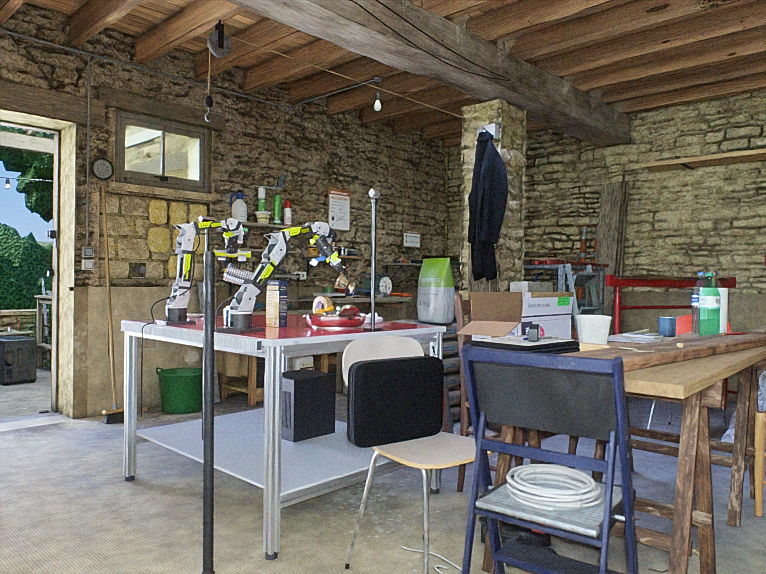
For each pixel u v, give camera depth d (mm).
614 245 5612
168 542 2298
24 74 4019
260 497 2784
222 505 2678
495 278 4288
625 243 5834
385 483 2997
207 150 5017
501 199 4254
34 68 4056
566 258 5995
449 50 3748
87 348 4315
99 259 4416
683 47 4157
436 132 6860
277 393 2176
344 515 2587
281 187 5396
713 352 2165
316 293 5569
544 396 1533
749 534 2439
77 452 3455
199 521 2499
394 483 2998
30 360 5648
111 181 4431
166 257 4786
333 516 2575
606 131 5406
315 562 2152
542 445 3738
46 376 6035
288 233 2588
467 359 1613
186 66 4876
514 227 4577
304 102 5513
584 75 5126
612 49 4469
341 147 6109
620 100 5401
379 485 2967
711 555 1997
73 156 4260
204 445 1856
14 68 3983
